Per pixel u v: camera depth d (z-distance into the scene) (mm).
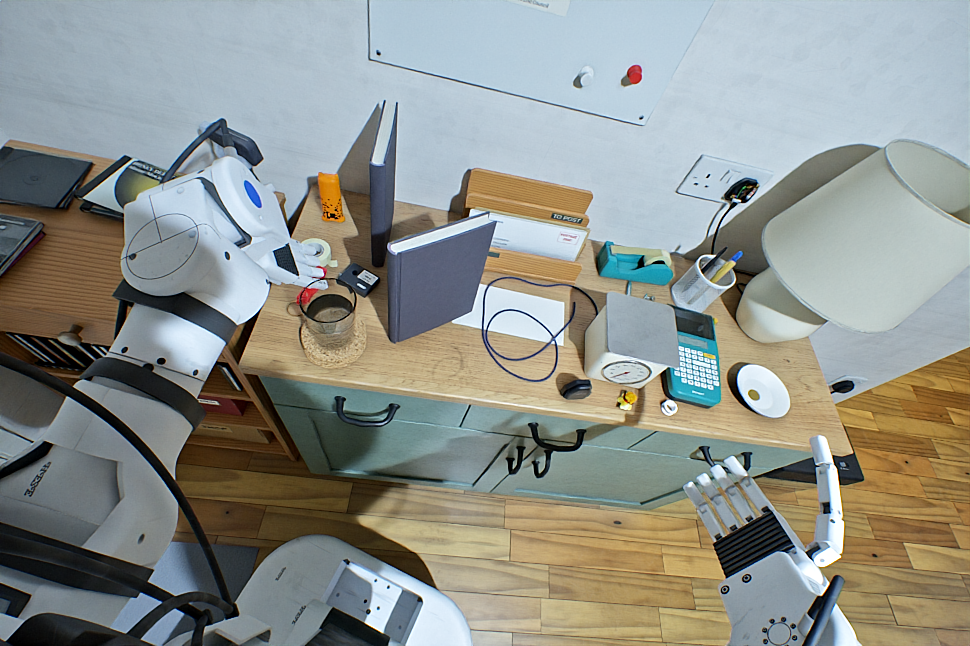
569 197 859
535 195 858
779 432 820
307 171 882
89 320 697
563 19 620
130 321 375
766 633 322
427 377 731
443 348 765
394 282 603
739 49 646
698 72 677
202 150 855
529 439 914
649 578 1454
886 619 1547
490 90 720
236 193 424
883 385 2134
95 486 334
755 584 360
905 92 683
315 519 1343
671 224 941
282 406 840
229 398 1044
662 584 1453
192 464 1351
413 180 884
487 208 841
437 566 1345
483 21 628
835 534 402
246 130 811
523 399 746
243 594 917
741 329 937
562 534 1469
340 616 765
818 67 660
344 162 858
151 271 368
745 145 775
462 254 634
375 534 1355
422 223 905
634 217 930
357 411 838
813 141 761
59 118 814
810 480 1453
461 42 653
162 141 843
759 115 728
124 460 341
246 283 425
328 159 854
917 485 1871
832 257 682
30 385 1000
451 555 1369
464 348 774
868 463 1877
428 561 1347
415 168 859
